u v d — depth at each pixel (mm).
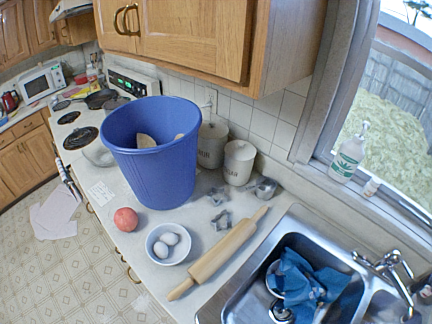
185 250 570
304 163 660
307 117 581
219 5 254
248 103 714
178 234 609
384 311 453
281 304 618
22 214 1528
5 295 848
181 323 425
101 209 677
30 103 1467
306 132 597
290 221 665
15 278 1022
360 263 520
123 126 644
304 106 569
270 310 594
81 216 1622
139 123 695
